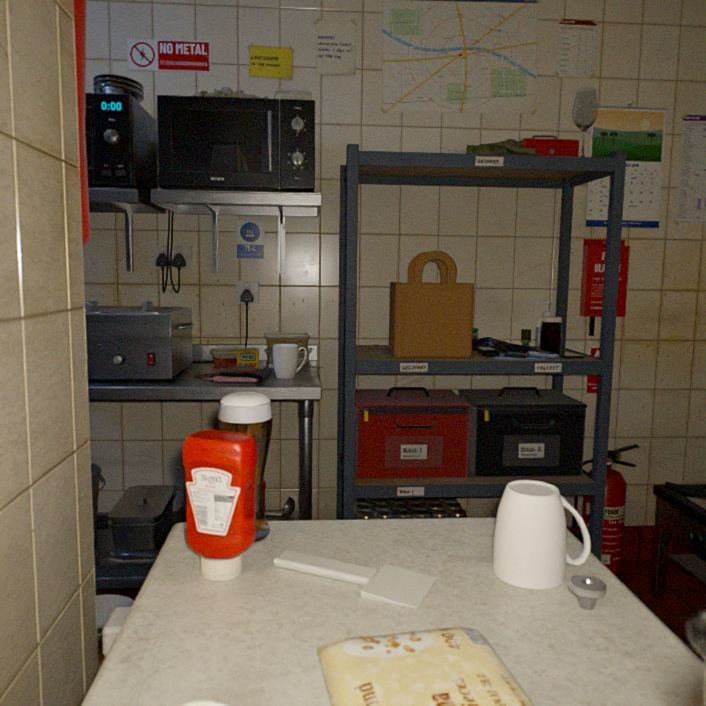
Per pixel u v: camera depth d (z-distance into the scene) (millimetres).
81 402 962
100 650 1812
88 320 1945
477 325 2604
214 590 729
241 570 769
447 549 845
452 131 2503
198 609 688
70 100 912
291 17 2409
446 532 900
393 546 852
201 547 748
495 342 2411
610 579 768
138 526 2187
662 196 2594
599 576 775
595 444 2243
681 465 2743
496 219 2557
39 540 811
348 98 2459
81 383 962
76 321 940
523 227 2569
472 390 2508
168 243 2419
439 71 2470
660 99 2546
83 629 975
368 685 519
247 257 2503
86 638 989
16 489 745
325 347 2571
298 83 2440
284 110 2049
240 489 732
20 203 752
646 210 2584
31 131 783
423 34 2449
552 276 2602
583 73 2510
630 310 2643
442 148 2508
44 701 829
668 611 2365
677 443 2729
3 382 711
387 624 663
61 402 883
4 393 714
